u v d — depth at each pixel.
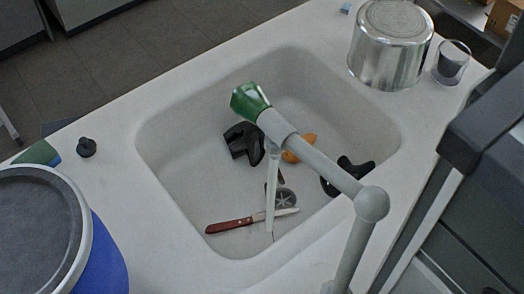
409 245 0.518
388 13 1.022
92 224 0.606
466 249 0.438
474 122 0.243
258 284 0.803
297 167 1.191
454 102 1.052
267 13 2.692
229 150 1.226
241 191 1.151
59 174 0.636
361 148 1.185
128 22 2.670
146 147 1.082
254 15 2.682
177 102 1.072
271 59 1.191
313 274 0.812
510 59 0.335
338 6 1.271
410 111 1.035
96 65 2.453
